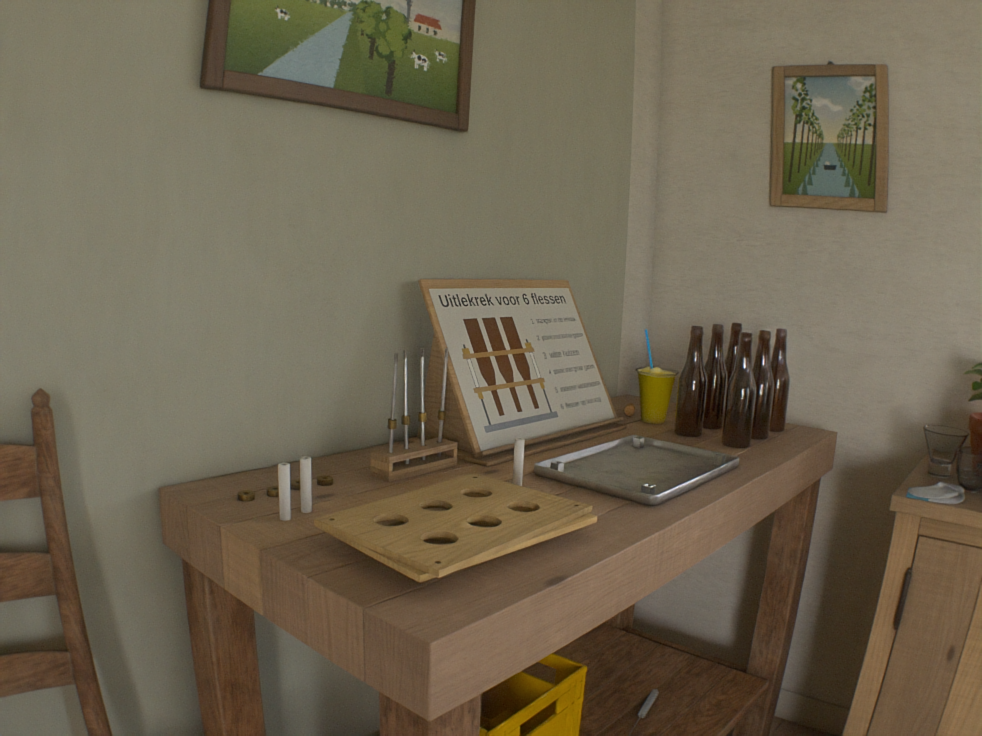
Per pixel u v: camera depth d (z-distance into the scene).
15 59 0.786
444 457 1.248
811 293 1.754
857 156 1.625
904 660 1.259
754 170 1.818
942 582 1.209
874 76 1.566
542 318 1.540
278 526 0.932
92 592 0.975
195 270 1.054
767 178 1.798
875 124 1.584
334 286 1.255
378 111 1.241
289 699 1.282
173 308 1.035
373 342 1.337
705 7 1.845
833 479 1.751
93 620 0.978
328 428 1.286
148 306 1.004
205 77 0.990
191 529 0.974
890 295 1.622
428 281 1.340
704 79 1.877
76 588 0.886
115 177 0.933
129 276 0.975
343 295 1.272
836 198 1.666
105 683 0.996
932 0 1.447
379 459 1.157
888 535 1.661
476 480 1.055
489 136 1.488
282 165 1.140
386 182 1.307
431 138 1.371
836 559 1.754
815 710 1.786
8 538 0.869
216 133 1.042
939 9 1.440
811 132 1.694
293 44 1.099
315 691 1.329
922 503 1.217
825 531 1.771
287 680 1.275
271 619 0.853
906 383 1.613
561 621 0.831
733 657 1.959
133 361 0.997
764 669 1.685
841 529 1.742
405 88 1.288
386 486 1.131
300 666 1.296
